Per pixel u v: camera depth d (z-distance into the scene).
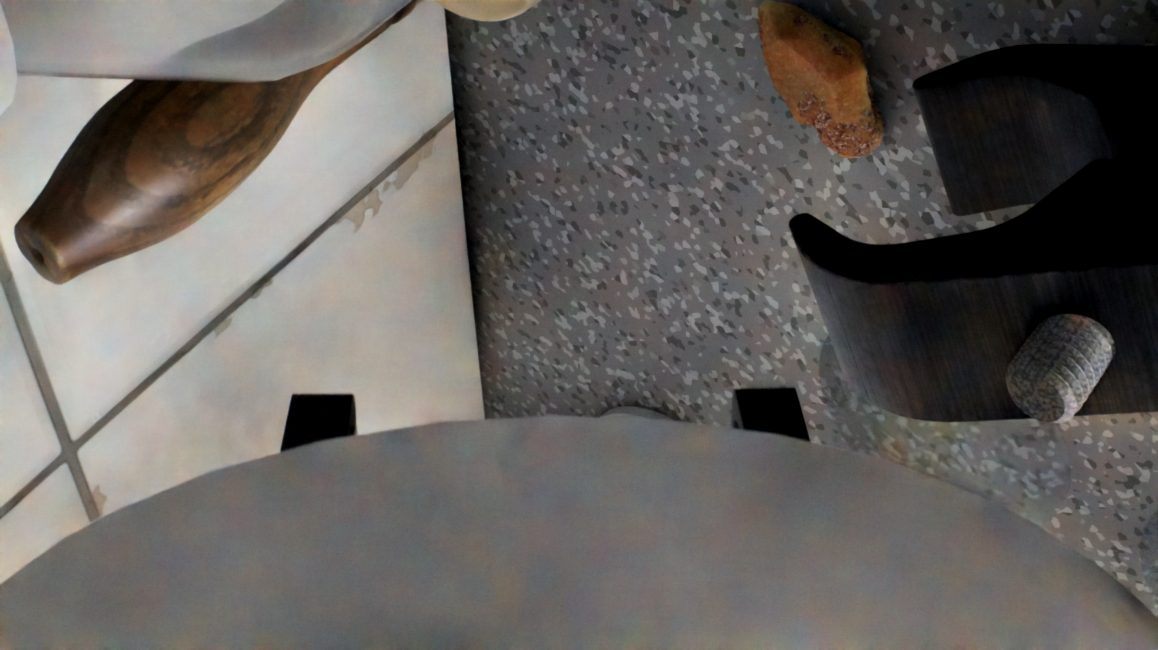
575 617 0.072
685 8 0.414
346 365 0.492
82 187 0.293
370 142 0.460
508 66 0.466
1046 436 0.422
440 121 0.484
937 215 0.403
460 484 0.082
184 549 0.081
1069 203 0.287
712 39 0.414
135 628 0.075
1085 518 0.431
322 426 0.116
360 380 0.501
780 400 0.121
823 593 0.076
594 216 0.481
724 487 0.083
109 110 0.302
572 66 0.450
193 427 0.443
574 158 0.471
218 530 0.081
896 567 0.080
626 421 0.091
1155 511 0.415
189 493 0.087
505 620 0.072
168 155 0.298
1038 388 0.271
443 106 0.482
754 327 0.467
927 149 0.393
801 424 0.118
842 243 0.300
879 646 0.074
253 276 0.440
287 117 0.320
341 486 0.083
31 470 0.395
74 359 0.394
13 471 0.390
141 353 0.414
